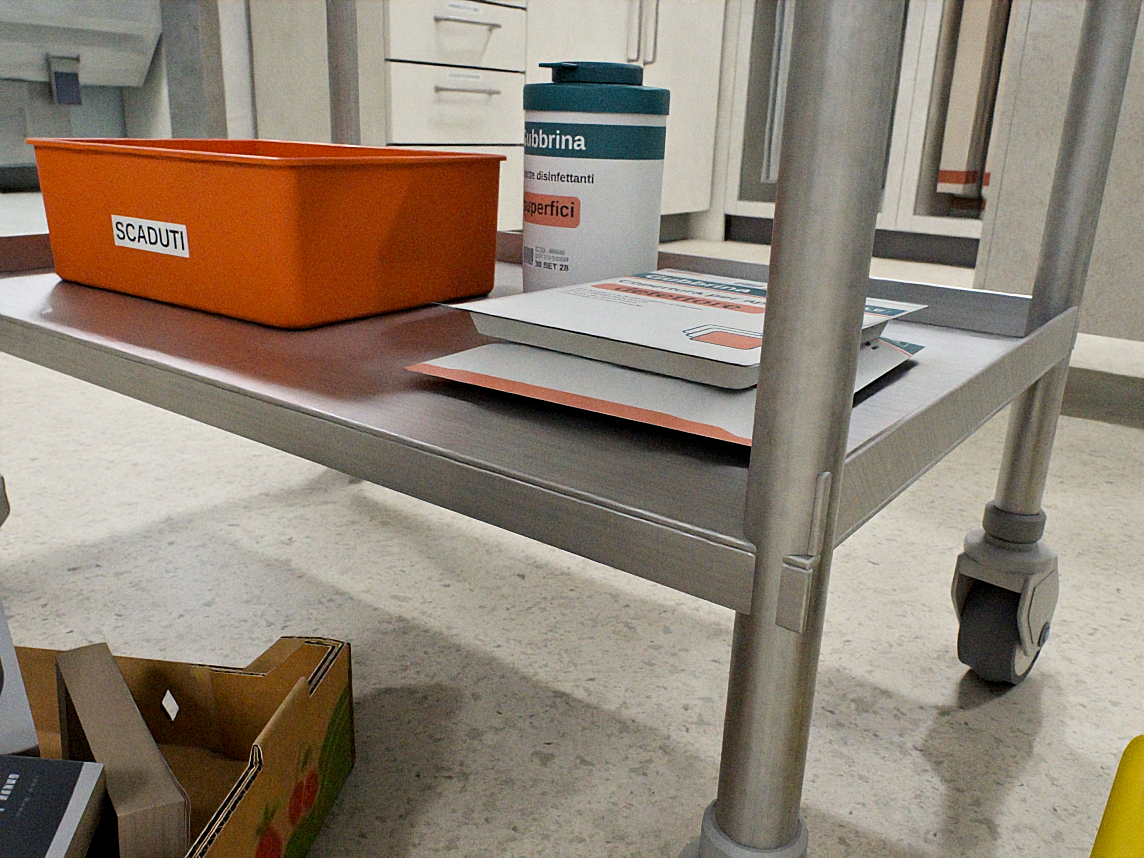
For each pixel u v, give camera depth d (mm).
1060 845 595
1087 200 626
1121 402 1605
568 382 476
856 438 452
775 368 313
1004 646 724
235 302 646
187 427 1309
